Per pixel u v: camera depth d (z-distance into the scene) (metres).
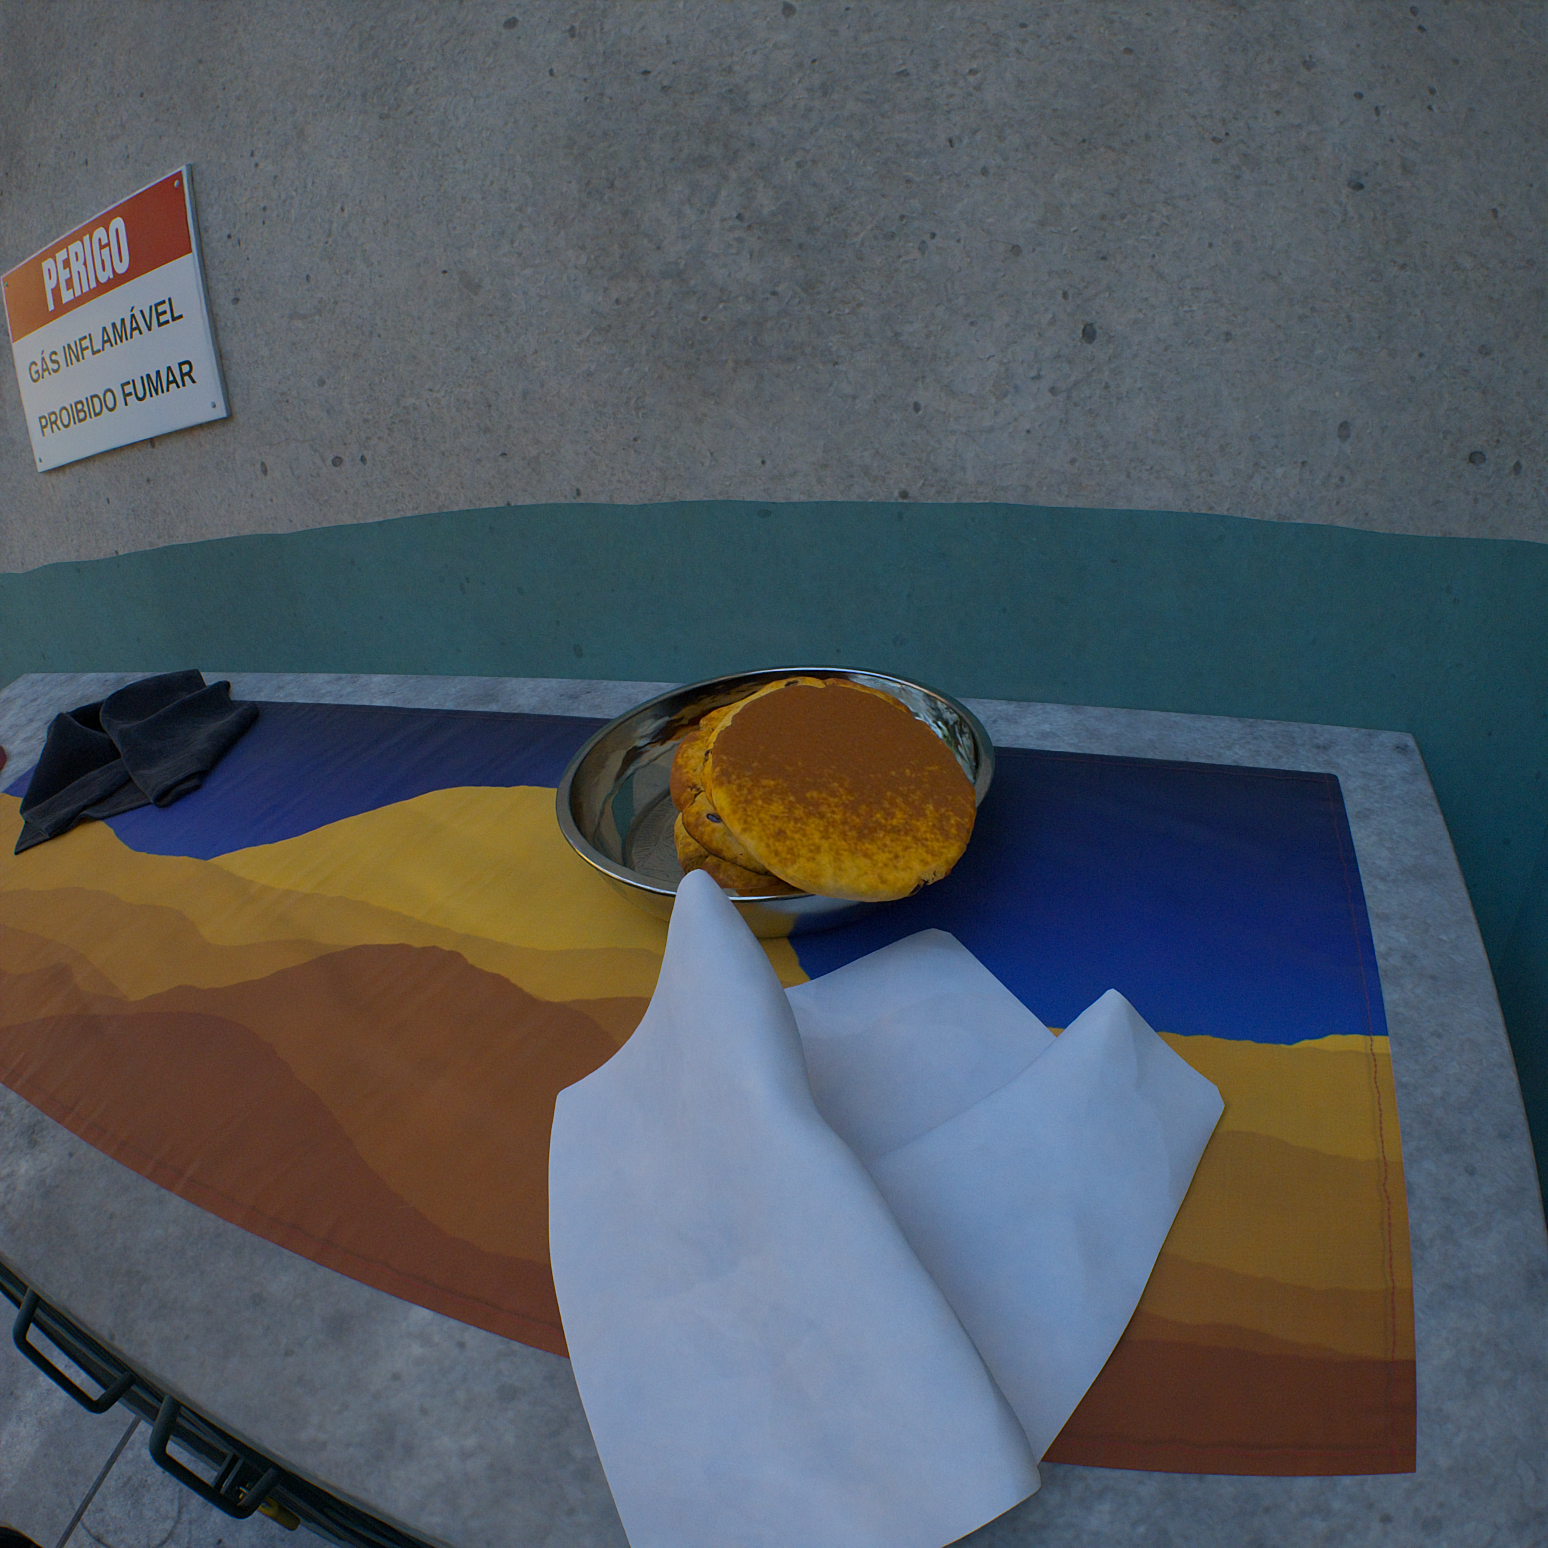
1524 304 0.380
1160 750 0.532
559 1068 0.380
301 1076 0.380
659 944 0.438
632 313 0.529
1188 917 0.418
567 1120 0.352
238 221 0.547
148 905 0.492
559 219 0.506
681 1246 0.286
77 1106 0.362
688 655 0.641
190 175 0.530
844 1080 0.362
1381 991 0.364
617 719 0.525
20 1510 0.759
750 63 0.432
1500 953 0.579
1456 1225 0.269
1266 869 0.438
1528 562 0.450
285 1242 0.308
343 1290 0.293
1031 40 0.391
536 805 0.542
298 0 0.445
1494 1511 0.181
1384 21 0.325
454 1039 0.396
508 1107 0.364
